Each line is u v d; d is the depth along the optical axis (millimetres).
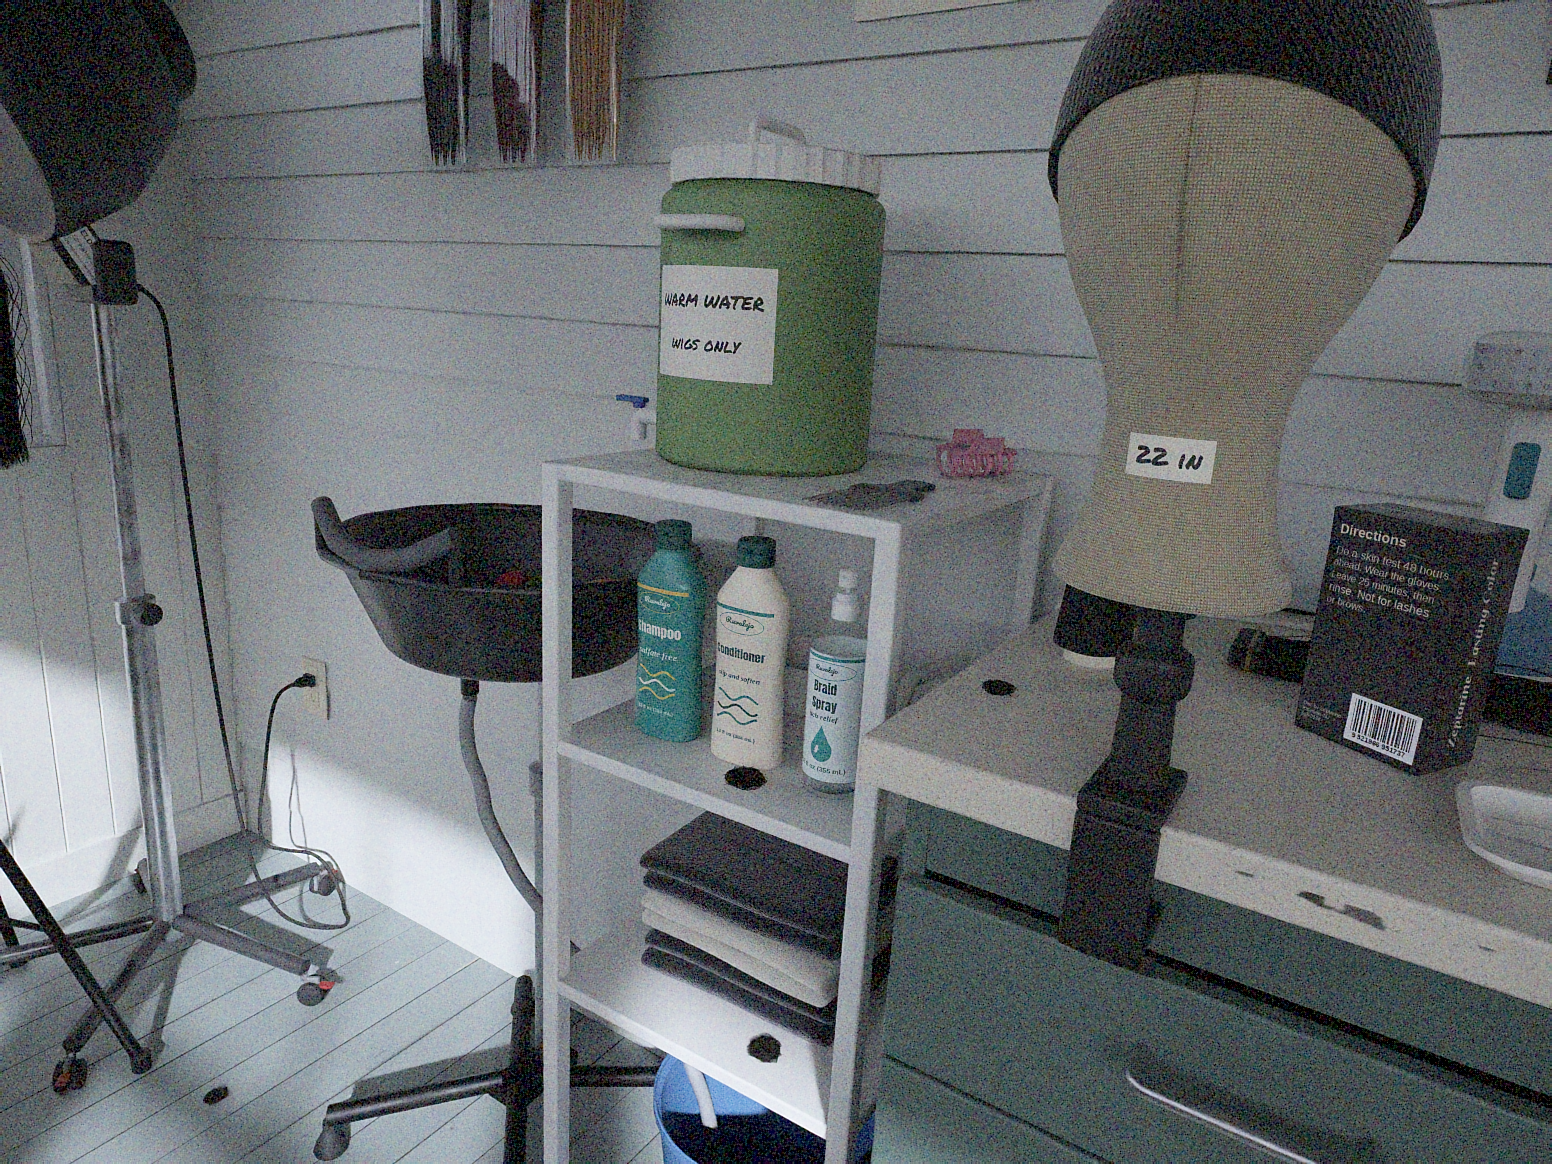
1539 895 482
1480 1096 510
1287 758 624
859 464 991
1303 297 427
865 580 1238
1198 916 588
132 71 1305
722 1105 1317
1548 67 811
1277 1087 561
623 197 1339
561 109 1371
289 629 1973
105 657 1894
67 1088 1467
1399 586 608
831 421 941
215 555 2034
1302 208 403
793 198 874
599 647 1127
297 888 1984
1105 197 436
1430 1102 520
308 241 1725
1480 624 594
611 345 1397
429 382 1620
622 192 1339
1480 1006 516
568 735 1027
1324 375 939
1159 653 525
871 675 798
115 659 1909
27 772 1818
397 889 1923
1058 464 1089
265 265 1797
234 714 2134
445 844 1820
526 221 1436
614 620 1113
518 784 1675
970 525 1148
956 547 1171
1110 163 429
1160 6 410
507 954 1770
